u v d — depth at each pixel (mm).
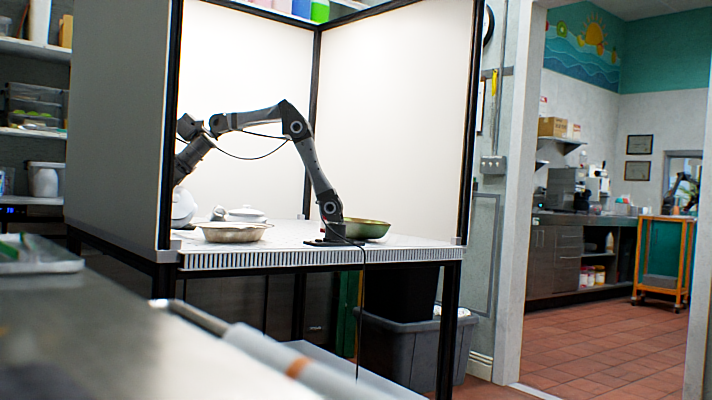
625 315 5204
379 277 2843
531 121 3036
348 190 2591
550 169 5809
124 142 1553
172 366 357
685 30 6676
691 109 6598
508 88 3076
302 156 1695
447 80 2130
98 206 1747
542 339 4100
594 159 6928
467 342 2978
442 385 2022
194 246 1451
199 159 1752
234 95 2571
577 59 6515
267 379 346
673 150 6776
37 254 647
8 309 470
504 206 3070
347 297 3313
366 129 2503
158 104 1344
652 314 5342
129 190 1501
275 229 2137
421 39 2249
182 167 1743
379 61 2449
